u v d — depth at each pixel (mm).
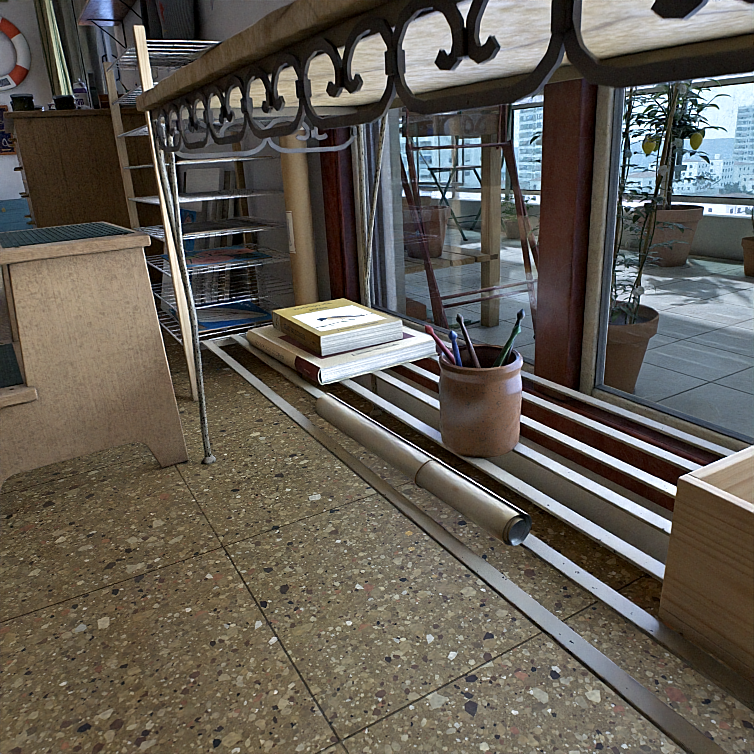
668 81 226
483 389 620
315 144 1478
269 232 1878
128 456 1257
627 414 733
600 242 845
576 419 728
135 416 1143
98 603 833
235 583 860
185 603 825
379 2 378
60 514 1056
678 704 633
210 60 630
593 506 931
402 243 1601
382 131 1111
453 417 646
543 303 927
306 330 958
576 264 865
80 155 2473
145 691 687
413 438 1267
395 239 1588
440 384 657
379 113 401
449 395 641
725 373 1516
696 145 2583
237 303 1899
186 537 973
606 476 877
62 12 4996
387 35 374
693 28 514
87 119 2450
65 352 1047
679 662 685
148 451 1275
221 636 764
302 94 488
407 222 1883
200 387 1156
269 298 2009
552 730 614
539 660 701
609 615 762
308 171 1441
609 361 1298
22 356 1013
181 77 731
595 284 868
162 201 1362
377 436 651
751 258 2506
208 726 640
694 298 2240
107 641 764
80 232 1137
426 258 1627
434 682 680
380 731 625
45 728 645
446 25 460
